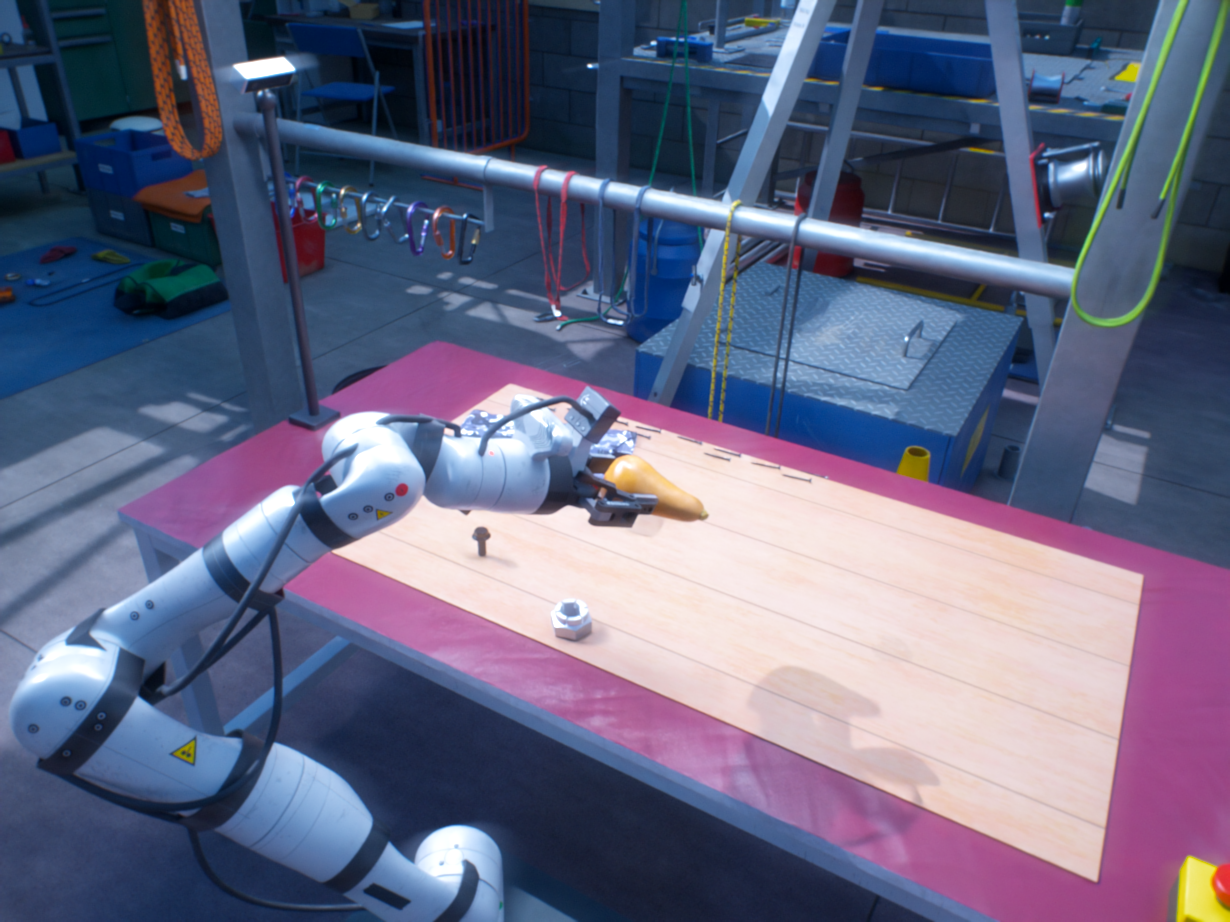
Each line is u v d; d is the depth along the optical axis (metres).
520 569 1.257
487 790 1.821
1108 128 2.807
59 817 1.738
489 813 1.776
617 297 3.723
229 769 0.827
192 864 1.665
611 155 3.695
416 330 3.663
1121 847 0.920
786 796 0.959
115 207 4.356
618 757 1.037
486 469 0.875
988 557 1.314
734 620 1.183
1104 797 0.967
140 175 4.201
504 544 1.303
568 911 1.288
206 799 0.811
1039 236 2.136
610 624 1.169
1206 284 4.405
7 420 2.969
